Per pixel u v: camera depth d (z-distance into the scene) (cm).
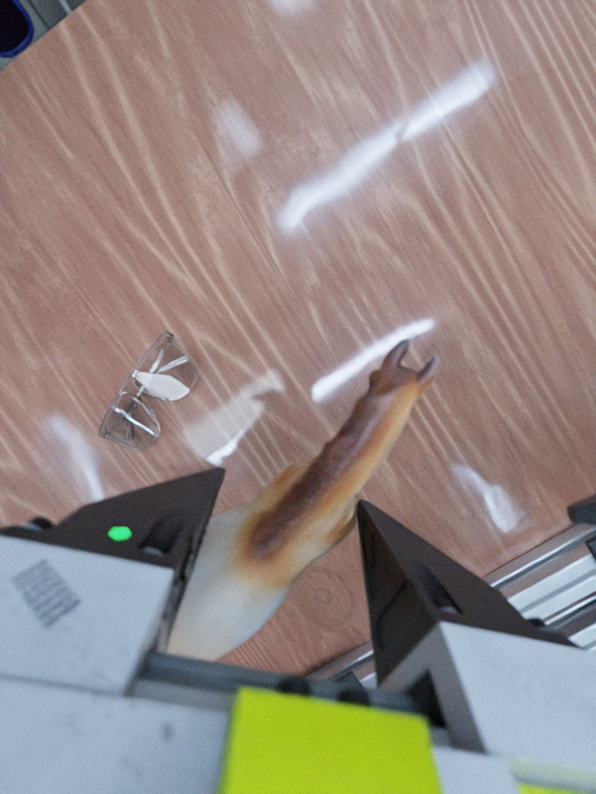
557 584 31.3
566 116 30.3
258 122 31.1
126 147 31.7
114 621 5.3
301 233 32.1
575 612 34.1
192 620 10.2
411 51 30.1
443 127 30.7
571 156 30.7
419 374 10.2
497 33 29.7
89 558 6.1
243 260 32.6
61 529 6.8
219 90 30.9
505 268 32.0
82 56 30.8
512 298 32.3
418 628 7.4
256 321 33.2
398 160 31.1
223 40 30.4
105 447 35.2
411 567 8.9
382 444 9.4
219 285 32.9
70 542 6.5
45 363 34.3
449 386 33.4
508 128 30.6
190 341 33.6
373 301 32.7
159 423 34.7
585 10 29.3
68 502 36.0
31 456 35.5
